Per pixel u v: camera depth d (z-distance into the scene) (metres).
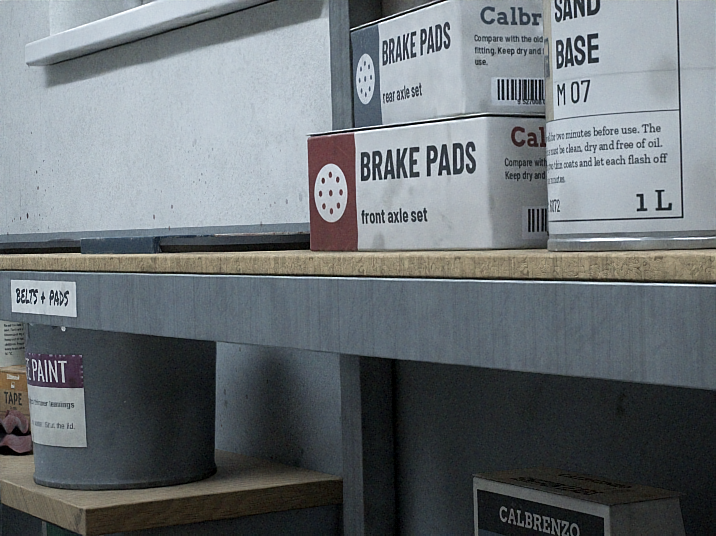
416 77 0.777
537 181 0.742
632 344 0.563
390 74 0.806
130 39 1.877
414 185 0.771
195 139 1.767
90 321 0.990
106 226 1.991
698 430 1.109
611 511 0.958
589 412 1.208
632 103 0.608
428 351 0.672
